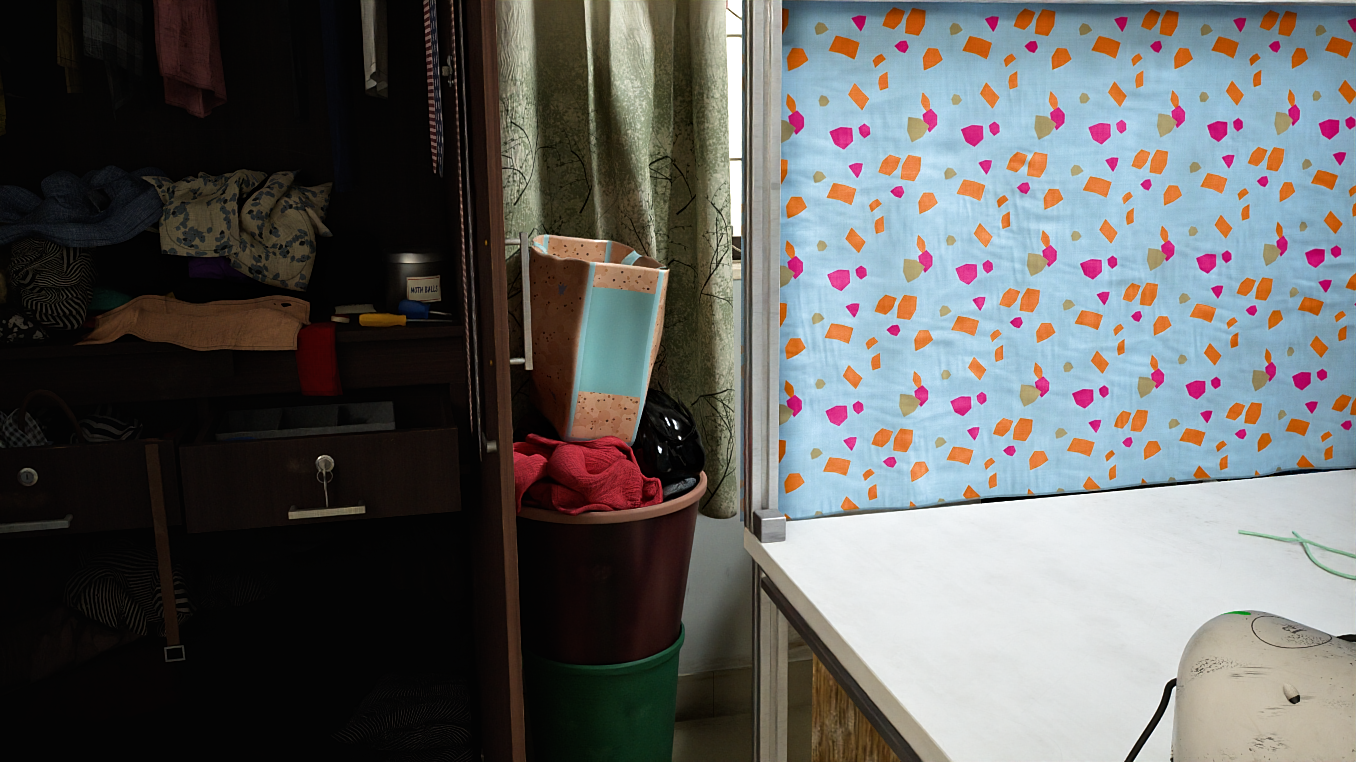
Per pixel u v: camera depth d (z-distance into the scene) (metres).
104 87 2.224
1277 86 1.854
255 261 2.038
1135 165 1.826
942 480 1.864
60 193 2.019
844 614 1.472
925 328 1.800
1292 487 1.932
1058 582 1.563
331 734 2.177
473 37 1.588
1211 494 1.902
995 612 1.474
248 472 1.764
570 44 2.390
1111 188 1.823
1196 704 0.822
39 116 2.210
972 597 1.519
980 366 1.845
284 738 2.160
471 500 2.089
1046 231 1.816
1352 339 1.979
